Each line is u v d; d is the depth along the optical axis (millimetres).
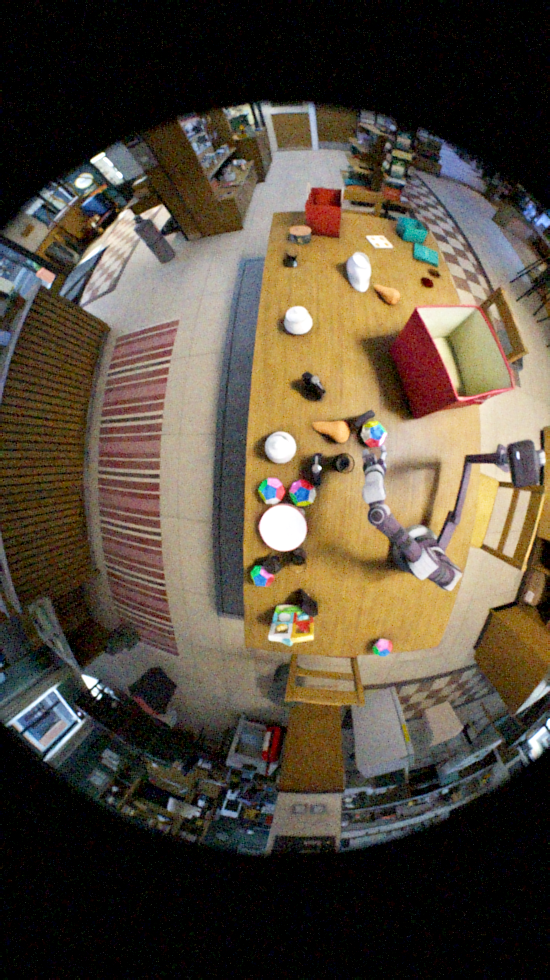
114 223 1673
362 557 778
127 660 1907
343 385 755
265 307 768
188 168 542
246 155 825
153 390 1640
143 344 1636
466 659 1441
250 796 1146
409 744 798
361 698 783
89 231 1465
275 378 780
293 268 743
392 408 739
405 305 701
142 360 1644
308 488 722
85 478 1742
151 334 1623
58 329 1039
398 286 696
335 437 715
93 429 1747
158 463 1661
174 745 1540
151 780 1248
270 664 1662
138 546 1732
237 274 1514
